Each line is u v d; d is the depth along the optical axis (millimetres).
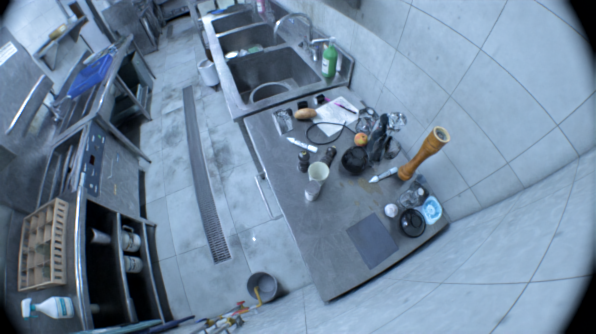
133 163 1628
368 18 729
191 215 1607
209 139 2003
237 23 1917
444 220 657
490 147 456
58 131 1139
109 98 1526
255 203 1642
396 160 804
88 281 857
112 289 852
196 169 1844
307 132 897
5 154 405
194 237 1511
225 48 1634
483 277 207
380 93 906
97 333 231
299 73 1396
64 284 550
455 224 634
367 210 709
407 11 535
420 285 348
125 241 1129
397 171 778
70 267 603
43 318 428
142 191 1739
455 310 186
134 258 1159
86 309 521
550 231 147
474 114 478
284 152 851
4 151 395
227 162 1853
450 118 579
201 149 1948
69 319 467
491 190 487
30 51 823
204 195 1697
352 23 842
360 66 958
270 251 1444
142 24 2729
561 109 210
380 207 710
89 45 1817
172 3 4083
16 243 540
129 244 1164
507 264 184
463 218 626
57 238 617
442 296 246
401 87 756
